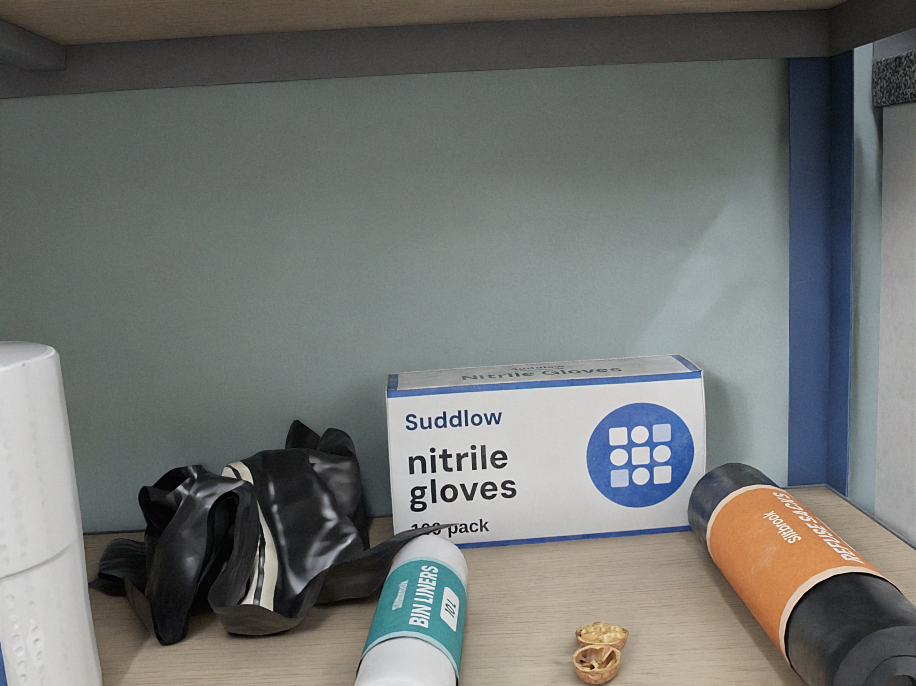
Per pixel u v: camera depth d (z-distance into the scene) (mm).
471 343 722
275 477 607
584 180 705
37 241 695
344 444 644
